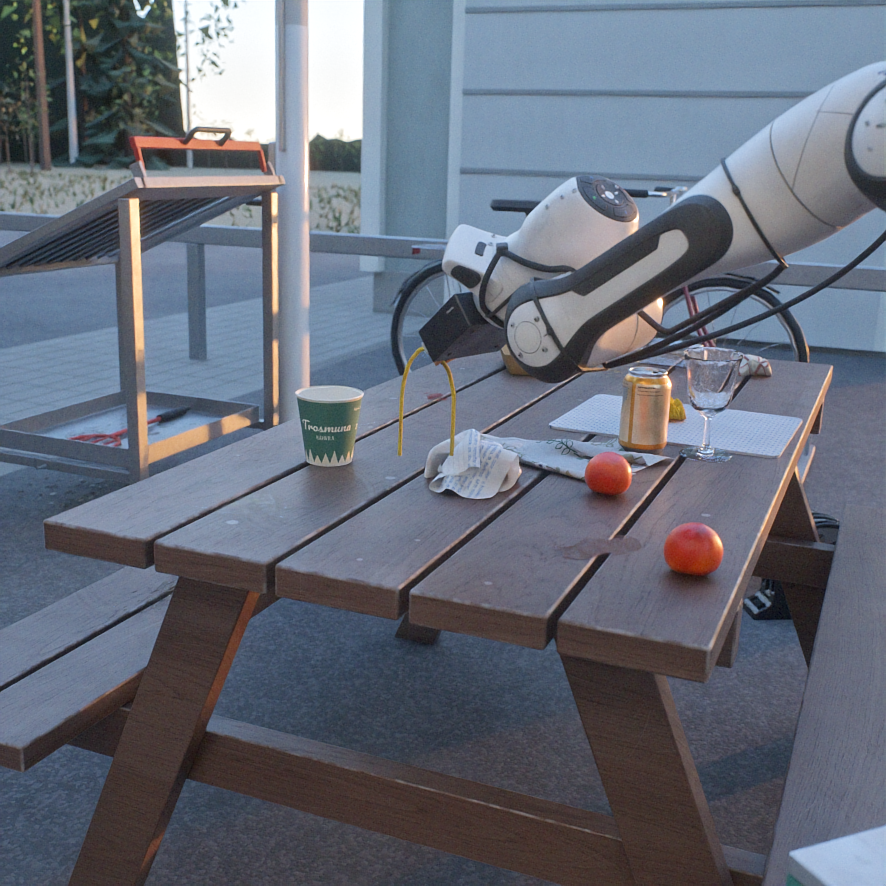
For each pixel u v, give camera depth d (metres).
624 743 1.145
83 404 3.733
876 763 1.318
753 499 1.353
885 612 1.765
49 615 1.658
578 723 2.256
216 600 1.313
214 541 1.152
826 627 1.701
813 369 2.220
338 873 1.766
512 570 1.097
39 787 1.975
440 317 1.231
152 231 3.653
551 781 2.044
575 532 1.214
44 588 2.852
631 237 0.972
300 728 2.203
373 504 1.291
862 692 1.495
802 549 2.166
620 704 1.137
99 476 3.185
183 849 1.814
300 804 1.381
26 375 5.415
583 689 1.150
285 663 2.479
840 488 3.951
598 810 1.958
